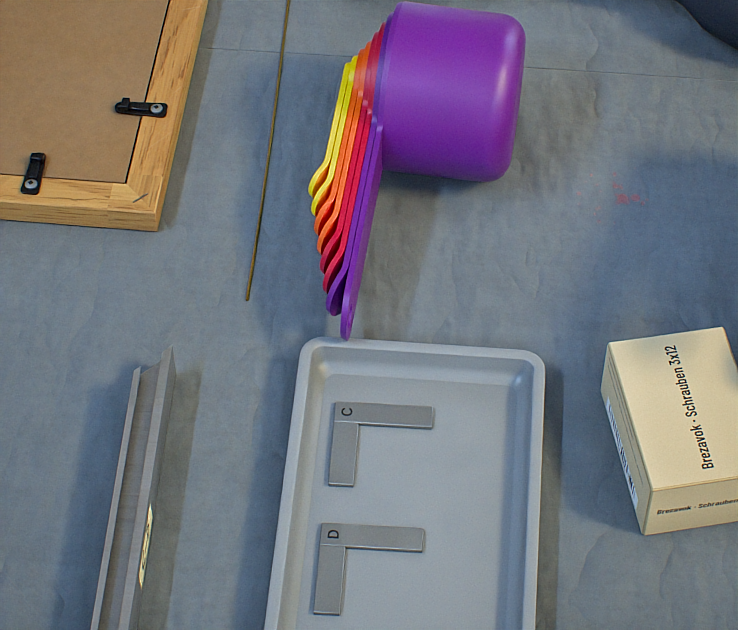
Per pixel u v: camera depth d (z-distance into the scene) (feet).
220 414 2.803
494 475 2.725
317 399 2.799
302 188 3.066
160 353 2.869
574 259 2.980
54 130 3.080
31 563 2.649
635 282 2.953
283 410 2.807
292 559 2.630
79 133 3.076
